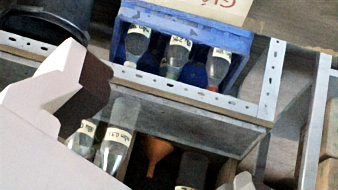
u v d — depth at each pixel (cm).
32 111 12.1
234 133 143.4
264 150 184.4
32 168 10.1
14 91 12.0
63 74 13.8
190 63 176.2
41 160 10.3
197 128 145.8
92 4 159.3
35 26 164.2
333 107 156.2
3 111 10.4
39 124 12.0
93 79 14.6
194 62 178.8
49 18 143.7
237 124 136.1
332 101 156.9
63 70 13.9
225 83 172.8
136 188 174.8
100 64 15.3
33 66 132.8
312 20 39.7
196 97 136.8
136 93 134.7
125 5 150.9
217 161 164.4
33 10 142.1
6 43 133.7
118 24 152.4
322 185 150.7
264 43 167.6
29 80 12.7
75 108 14.6
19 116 10.8
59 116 14.8
